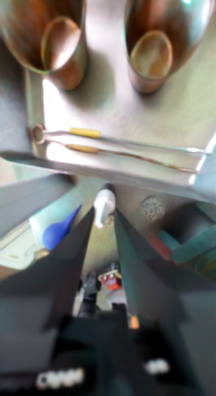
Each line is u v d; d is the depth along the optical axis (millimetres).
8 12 59
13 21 63
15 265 684
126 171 130
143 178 128
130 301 56
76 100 101
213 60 77
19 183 69
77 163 131
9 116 92
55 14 72
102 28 76
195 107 93
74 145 112
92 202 158
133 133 109
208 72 81
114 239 191
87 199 157
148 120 102
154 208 140
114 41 79
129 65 65
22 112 103
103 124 109
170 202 143
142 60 80
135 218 163
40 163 109
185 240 173
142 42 75
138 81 75
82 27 55
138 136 110
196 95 89
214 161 99
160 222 161
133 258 53
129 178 115
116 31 76
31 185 77
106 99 98
